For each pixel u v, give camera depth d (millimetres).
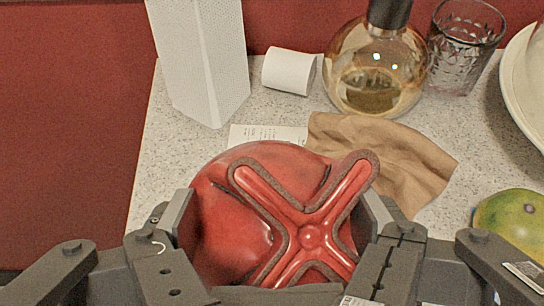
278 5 565
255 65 598
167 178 495
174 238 135
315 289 102
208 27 428
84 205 970
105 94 690
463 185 485
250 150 185
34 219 1018
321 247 149
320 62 599
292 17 581
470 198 476
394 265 98
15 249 1149
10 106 708
